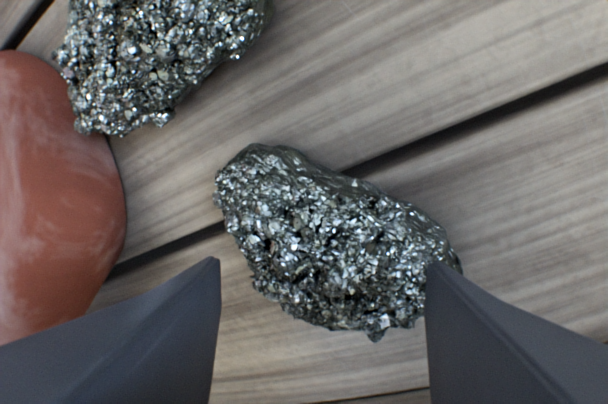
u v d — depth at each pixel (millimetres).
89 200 160
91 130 140
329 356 191
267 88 145
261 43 139
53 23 161
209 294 95
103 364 52
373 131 140
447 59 123
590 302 140
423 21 121
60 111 157
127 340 59
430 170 139
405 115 135
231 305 196
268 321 193
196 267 95
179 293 80
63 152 151
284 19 133
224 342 210
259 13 118
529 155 127
